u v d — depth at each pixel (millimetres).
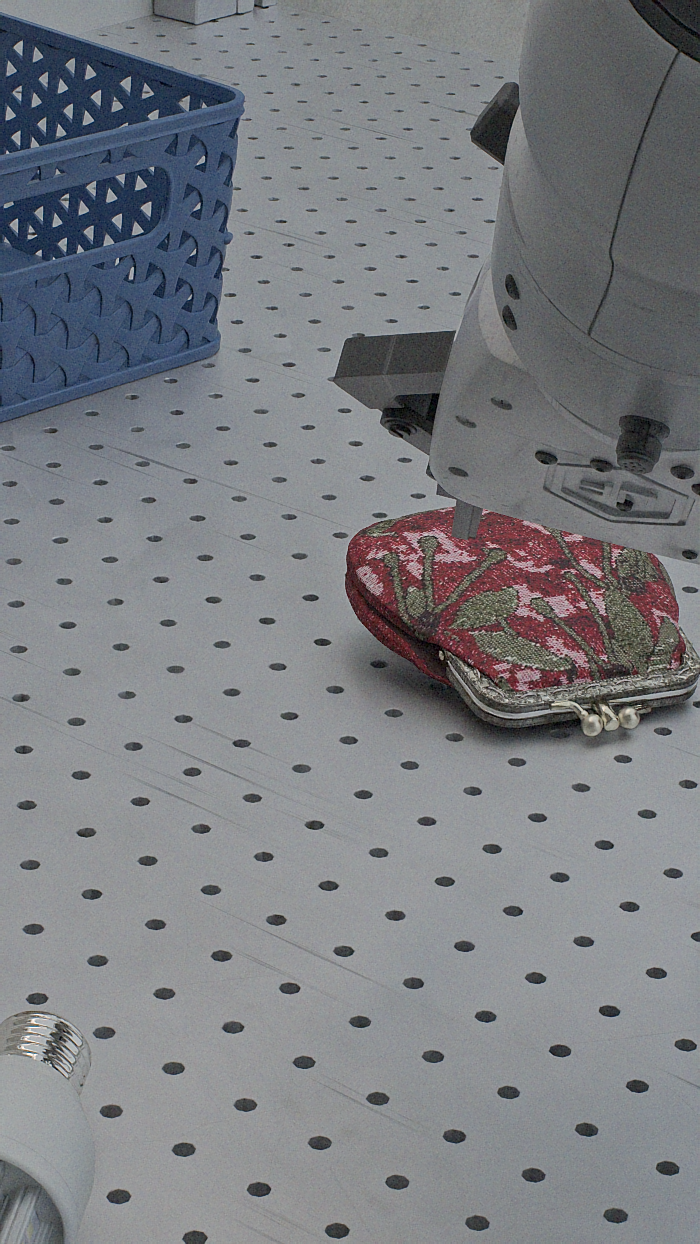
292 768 896
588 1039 767
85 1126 666
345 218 1397
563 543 964
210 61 1649
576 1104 740
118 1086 738
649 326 567
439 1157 717
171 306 1187
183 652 964
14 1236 629
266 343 1235
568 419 648
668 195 506
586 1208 701
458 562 948
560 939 811
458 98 1602
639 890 837
